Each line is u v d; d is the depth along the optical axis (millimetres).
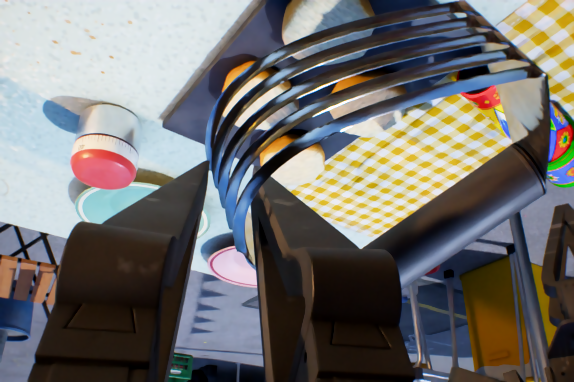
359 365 98
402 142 553
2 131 546
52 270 1726
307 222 138
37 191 653
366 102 448
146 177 621
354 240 764
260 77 427
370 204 669
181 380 4839
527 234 2533
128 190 637
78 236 101
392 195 649
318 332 103
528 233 2523
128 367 90
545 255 391
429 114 512
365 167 595
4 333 3113
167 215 129
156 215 128
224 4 402
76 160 484
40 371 87
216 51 445
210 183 631
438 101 495
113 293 99
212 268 815
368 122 471
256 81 428
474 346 2794
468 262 2839
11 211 700
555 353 368
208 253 812
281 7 392
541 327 1615
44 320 3886
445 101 495
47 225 735
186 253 149
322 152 525
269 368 138
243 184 632
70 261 98
